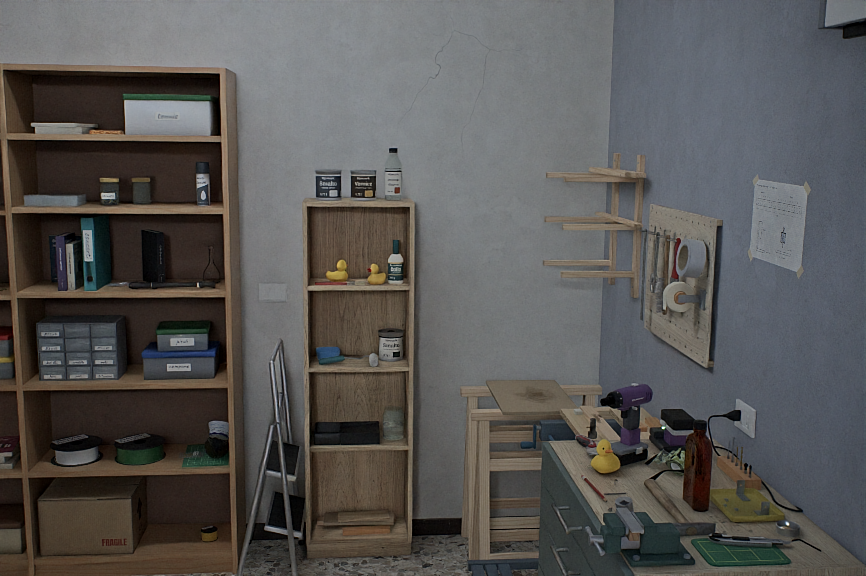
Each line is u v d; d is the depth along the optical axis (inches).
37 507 146.72
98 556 146.10
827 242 84.39
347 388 157.29
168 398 155.03
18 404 140.61
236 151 148.13
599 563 83.03
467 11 150.10
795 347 90.52
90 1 144.46
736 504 89.53
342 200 147.11
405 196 154.02
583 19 152.05
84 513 145.28
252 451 158.64
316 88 149.83
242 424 155.14
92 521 145.59
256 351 155.90
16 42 144.42
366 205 144.05
